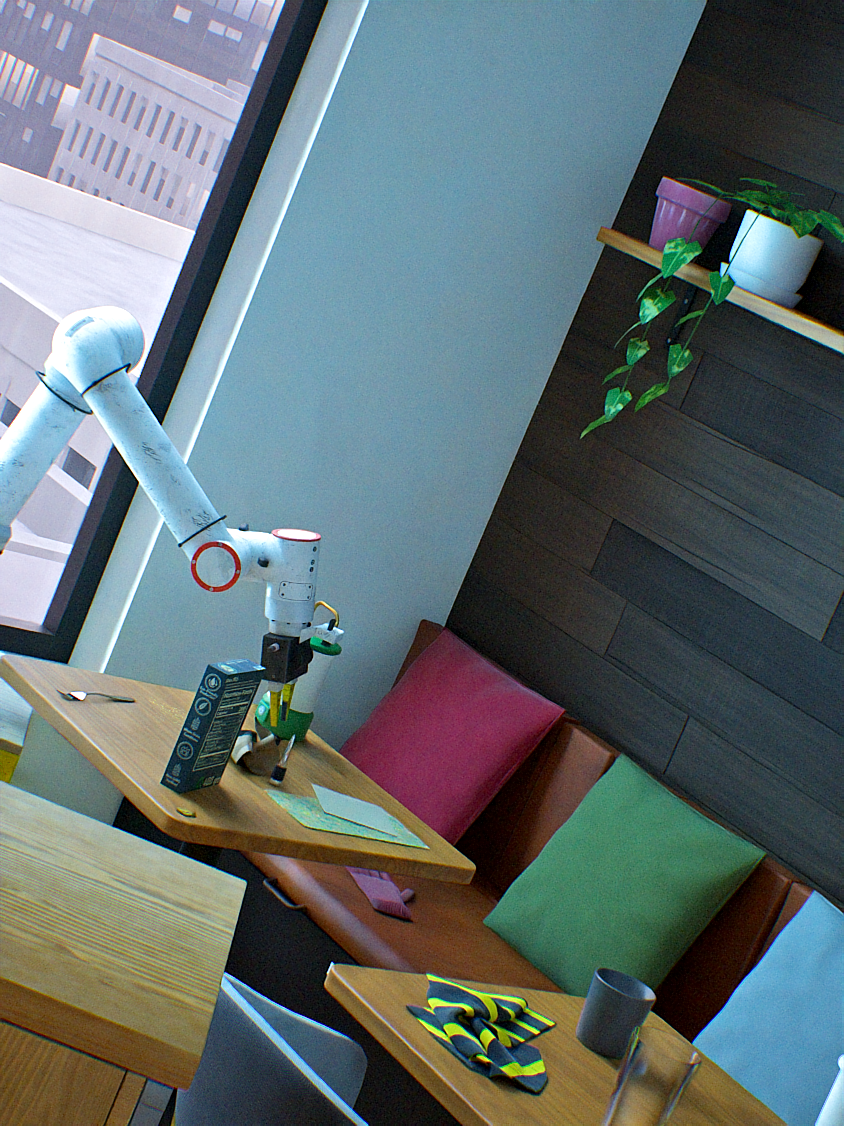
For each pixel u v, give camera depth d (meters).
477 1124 2.990
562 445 5.037
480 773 4.717
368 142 4.660
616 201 5.038
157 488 3.954
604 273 5.045
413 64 4.652
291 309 4.703
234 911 2.563
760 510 4.604
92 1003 2.194
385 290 4.806
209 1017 2.272
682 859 4.326
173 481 3.951
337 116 4.602
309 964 4.371
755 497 4.620
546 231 4.968
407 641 5.163
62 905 2.386
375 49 4.595
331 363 4.799
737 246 4.537
